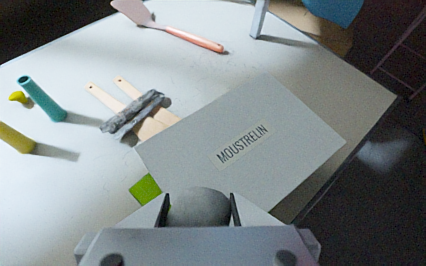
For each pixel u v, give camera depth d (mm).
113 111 525
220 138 305
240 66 619
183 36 647
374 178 1270
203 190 127
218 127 314
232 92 344
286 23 725
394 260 1064
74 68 593
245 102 336
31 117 514
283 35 693
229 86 582
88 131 503
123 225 102
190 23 702
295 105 338
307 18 1024
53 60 605
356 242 1100
